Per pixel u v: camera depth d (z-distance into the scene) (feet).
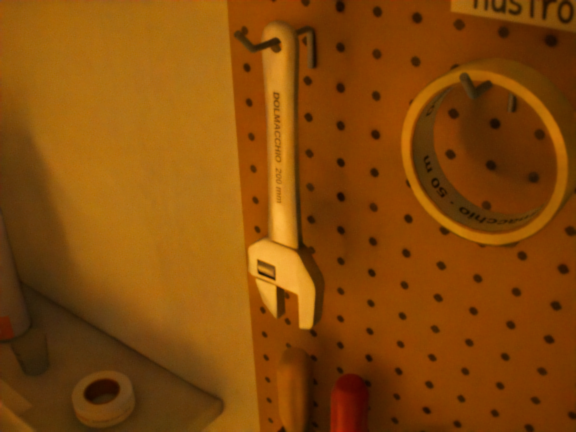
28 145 2.443
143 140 1.998
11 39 2.236
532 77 1.053
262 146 1.603
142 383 2.394
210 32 1.659
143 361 2.495
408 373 1.609
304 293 1.503
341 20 1.329
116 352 2.541
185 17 1.690
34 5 2.075
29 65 2.228
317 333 1.753
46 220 2.586
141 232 2.201
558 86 1.115
